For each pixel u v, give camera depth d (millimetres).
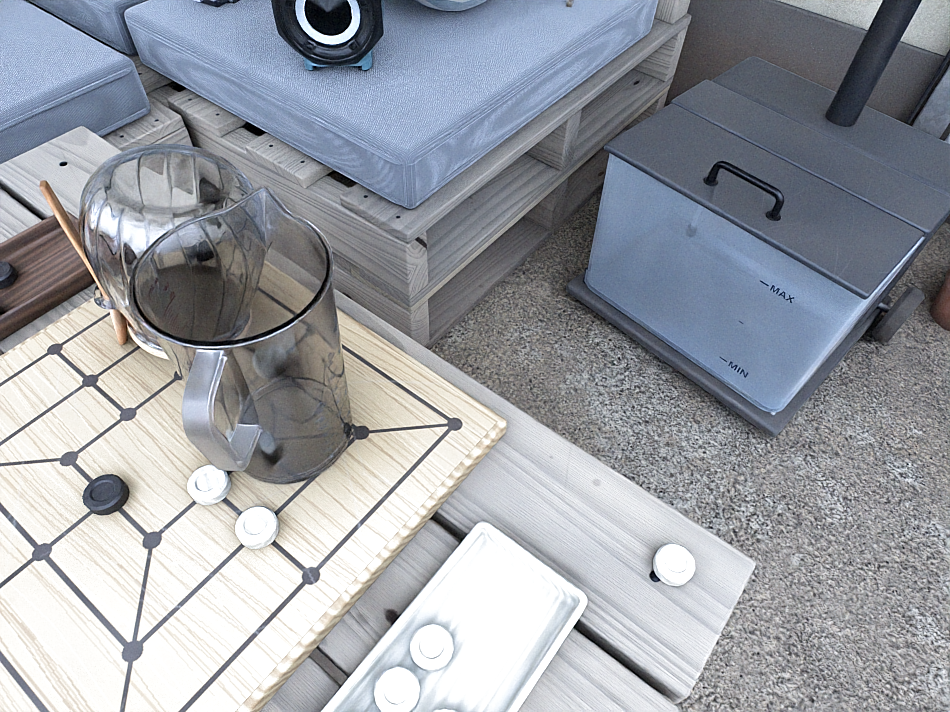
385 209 828
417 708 325
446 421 416
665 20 1174
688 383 1012
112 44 1029
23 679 315
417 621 350
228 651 327
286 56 886
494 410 442
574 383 1004
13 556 352
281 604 342
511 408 443
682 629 358
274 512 373
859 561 845
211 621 335
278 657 326
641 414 973
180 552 357
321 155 859
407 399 425
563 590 358
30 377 424
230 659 325
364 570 355
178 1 975
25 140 810
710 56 1365
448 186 861
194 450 396
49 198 348
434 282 921
